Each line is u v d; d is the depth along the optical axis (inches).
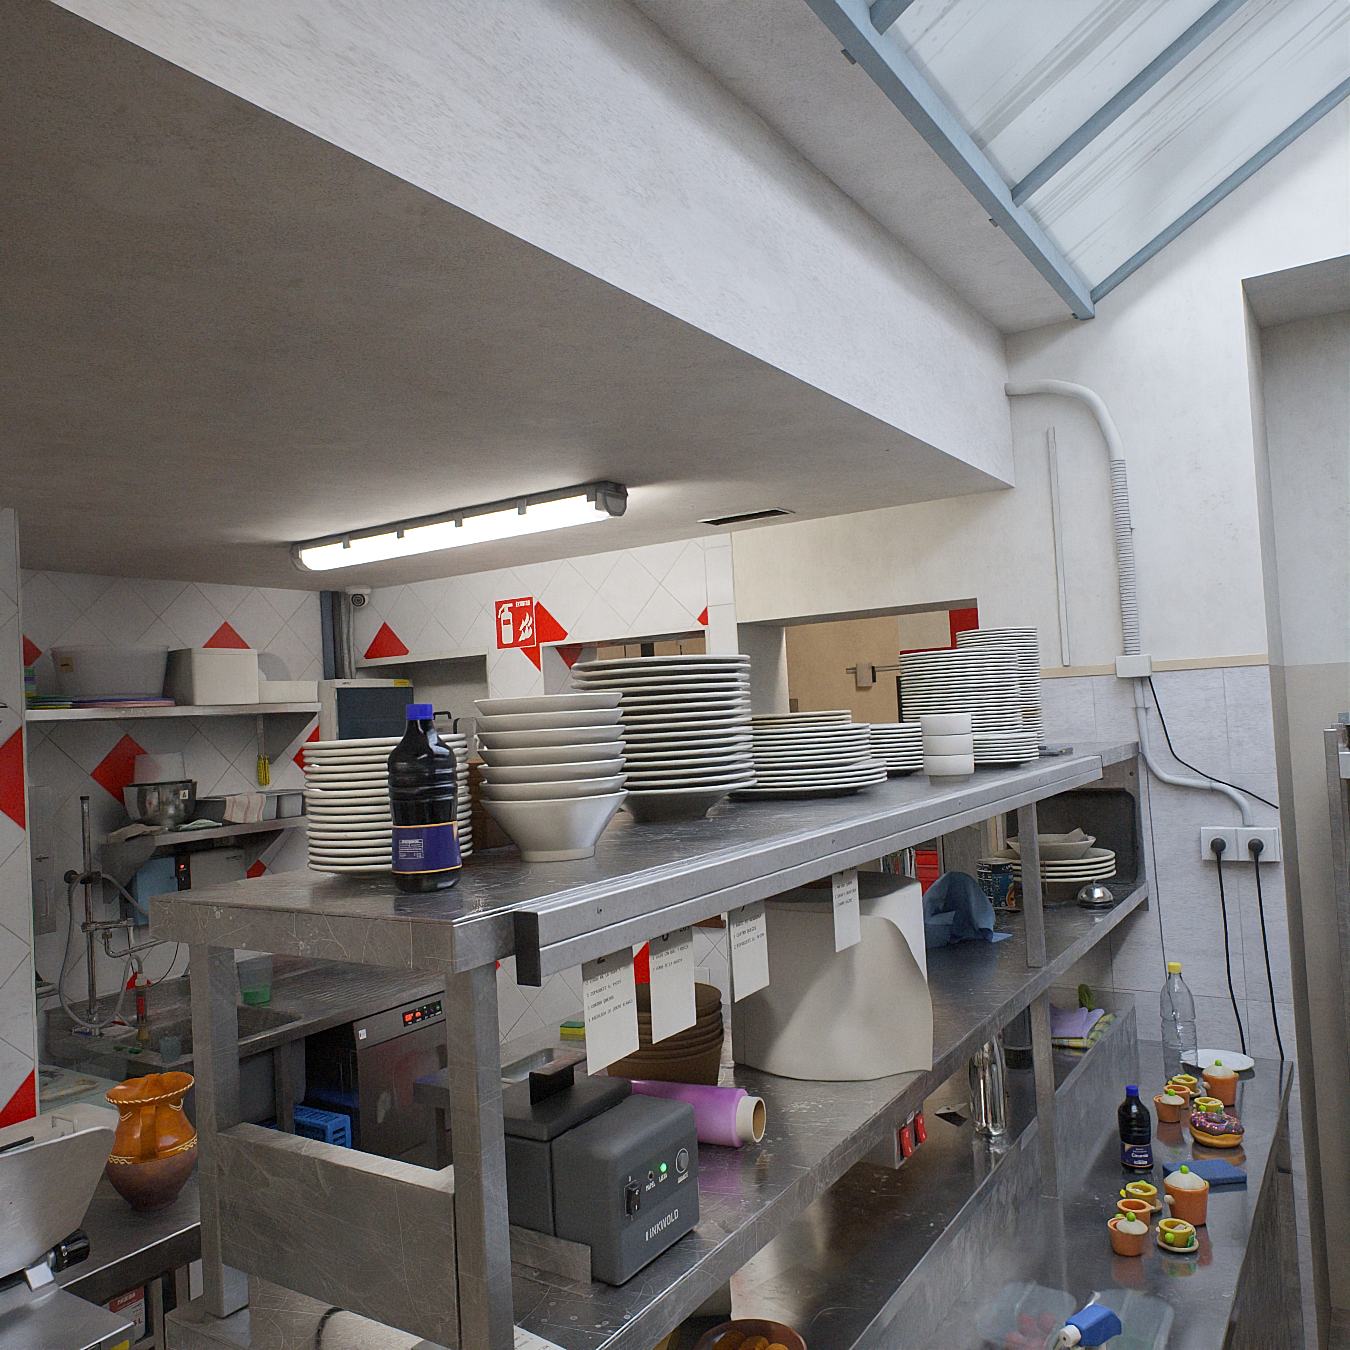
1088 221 107.93
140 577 160.57
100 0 37.21
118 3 37.75
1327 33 99.45
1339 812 111.60
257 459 96.17
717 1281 42.77
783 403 87.65
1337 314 127.31
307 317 64.09
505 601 171.42
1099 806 121.77
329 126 45.24
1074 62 85.13
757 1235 45.53
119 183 47.62
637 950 158.00
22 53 38.37
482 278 59.88
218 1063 40.09
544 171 57.12
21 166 45.79
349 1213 35.82
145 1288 134.70
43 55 38.55
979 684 96.25
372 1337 37.88
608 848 47.77
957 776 75.41
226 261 55.98
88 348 67.14
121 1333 70.72
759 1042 63.43
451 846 38.22
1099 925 99.55
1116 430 120.74
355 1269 35.67
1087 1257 74.51
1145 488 120.46
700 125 71.22
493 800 44.61
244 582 171.62
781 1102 58.32
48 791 137.84
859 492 126.18
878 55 71.08
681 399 84.98
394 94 48.45
